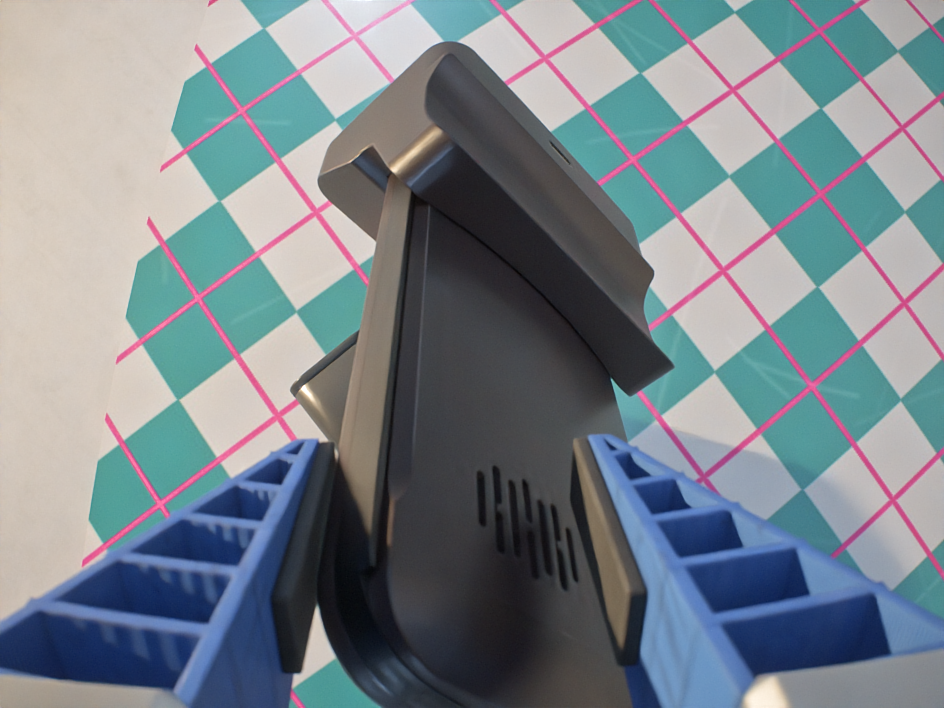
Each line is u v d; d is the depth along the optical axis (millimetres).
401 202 143
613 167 332
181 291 323
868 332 321
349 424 95
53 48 345
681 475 82
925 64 343
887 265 326
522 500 95
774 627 54
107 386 319
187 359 318
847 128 336
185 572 61
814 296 323
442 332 110
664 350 319
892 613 54
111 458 311
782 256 326
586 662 83
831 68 341
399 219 136
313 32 343
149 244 326
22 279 326
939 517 308
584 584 93
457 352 109
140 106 339
